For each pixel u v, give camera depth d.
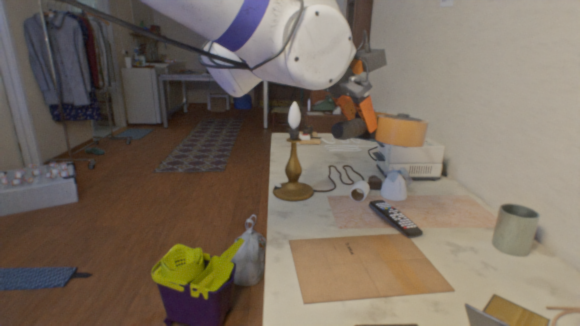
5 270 1.854
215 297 1.370
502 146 0.980
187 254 1.541
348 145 1.599
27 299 1.659
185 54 6.551
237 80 0.519
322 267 0.711
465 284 0.674
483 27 1.071
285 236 0.833
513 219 0.748
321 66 0.409
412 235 0.821
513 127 0.935
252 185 3.050
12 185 2.499
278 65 0.410
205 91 6.792
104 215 2.478
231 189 2.959
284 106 6.957
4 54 2.907
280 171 1.263
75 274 1.841
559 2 0.784
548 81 0.815
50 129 3.427
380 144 1.223
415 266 0.719
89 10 0.339
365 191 1.010
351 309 0.605
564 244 0.770
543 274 0.708
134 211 2.544
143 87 5.009
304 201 1.022
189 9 0.342
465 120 1.171
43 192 2.543
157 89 5.041
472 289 0.660
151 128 5.036
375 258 0.744
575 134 0.742
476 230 0.875
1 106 3.015
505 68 0.968
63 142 3.638
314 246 0.785
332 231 0.859
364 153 1.492
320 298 0.624
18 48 2.999
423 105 1.504
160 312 1.592
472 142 1.129
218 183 3.082
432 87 1.418
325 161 1.380
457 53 1.223
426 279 0.679
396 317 0.589
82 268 1.893
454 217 0.938
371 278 0.680
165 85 5.408
